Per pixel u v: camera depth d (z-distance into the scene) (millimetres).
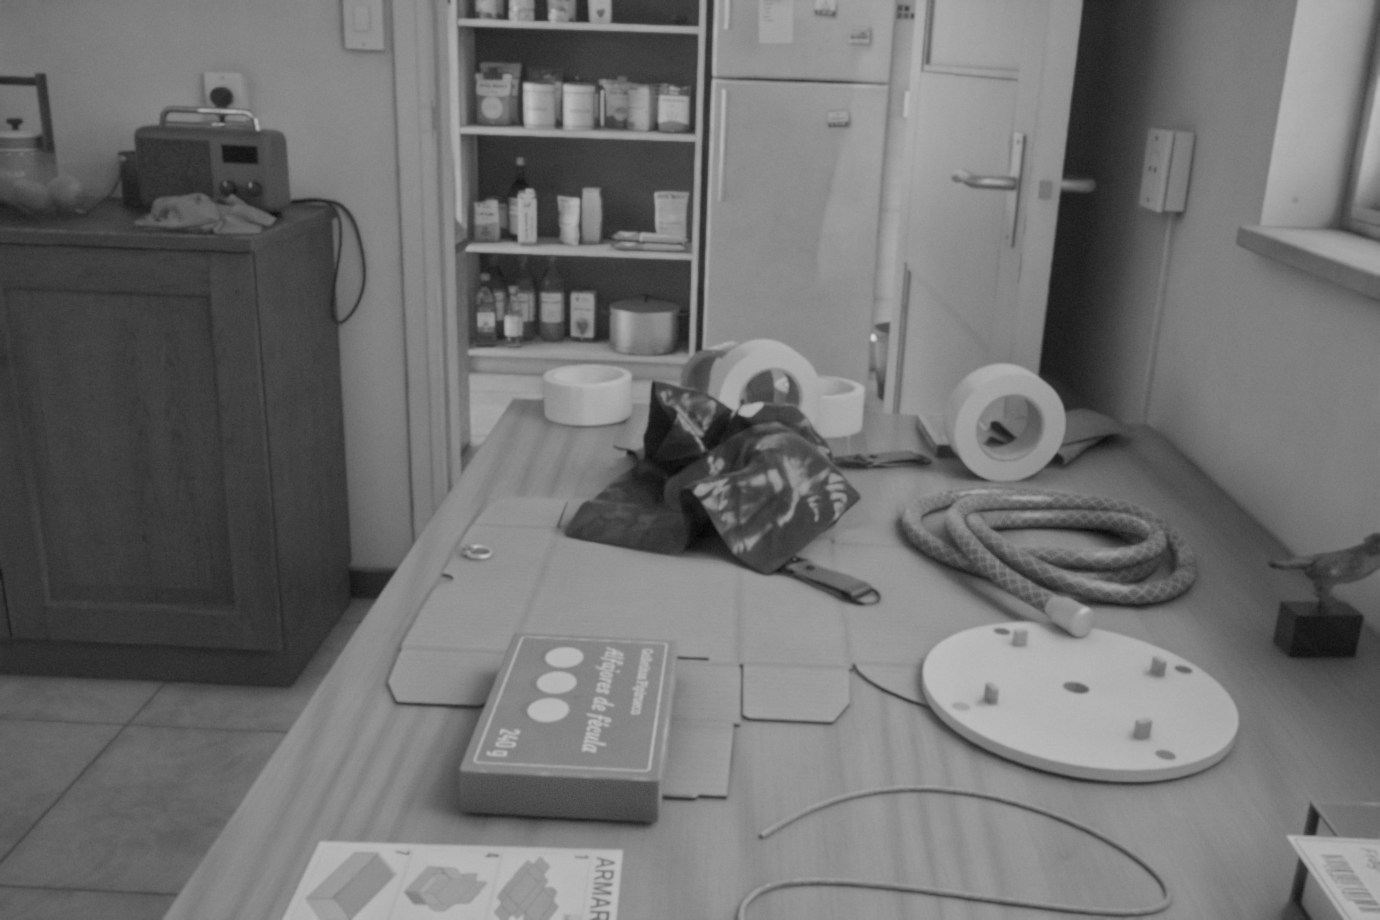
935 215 2073
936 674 847
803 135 4003
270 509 2233
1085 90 1876
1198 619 972
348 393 2621
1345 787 751
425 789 718
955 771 754
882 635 920
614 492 1149
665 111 4393
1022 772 755
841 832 691
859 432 1413
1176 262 1457
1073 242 1909
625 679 785
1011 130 1588
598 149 4677
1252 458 1222
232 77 2401
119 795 2022
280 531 2282
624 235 4504
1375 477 987
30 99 2459
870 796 725
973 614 960
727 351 1361
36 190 2172
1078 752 757
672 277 4814
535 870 650
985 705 809
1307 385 1110
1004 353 1587
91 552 2266
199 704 2303
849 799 722
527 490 1203
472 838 675
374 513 2701
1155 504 1222
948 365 1988
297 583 2385
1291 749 791
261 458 2197
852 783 738
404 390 2615
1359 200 1195
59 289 2118
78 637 2319
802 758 762
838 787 733
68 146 2484
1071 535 1135
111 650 2361
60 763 2104
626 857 664
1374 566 904
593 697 762
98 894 1789
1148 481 1289
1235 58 1306
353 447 2657
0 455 2213
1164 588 991
